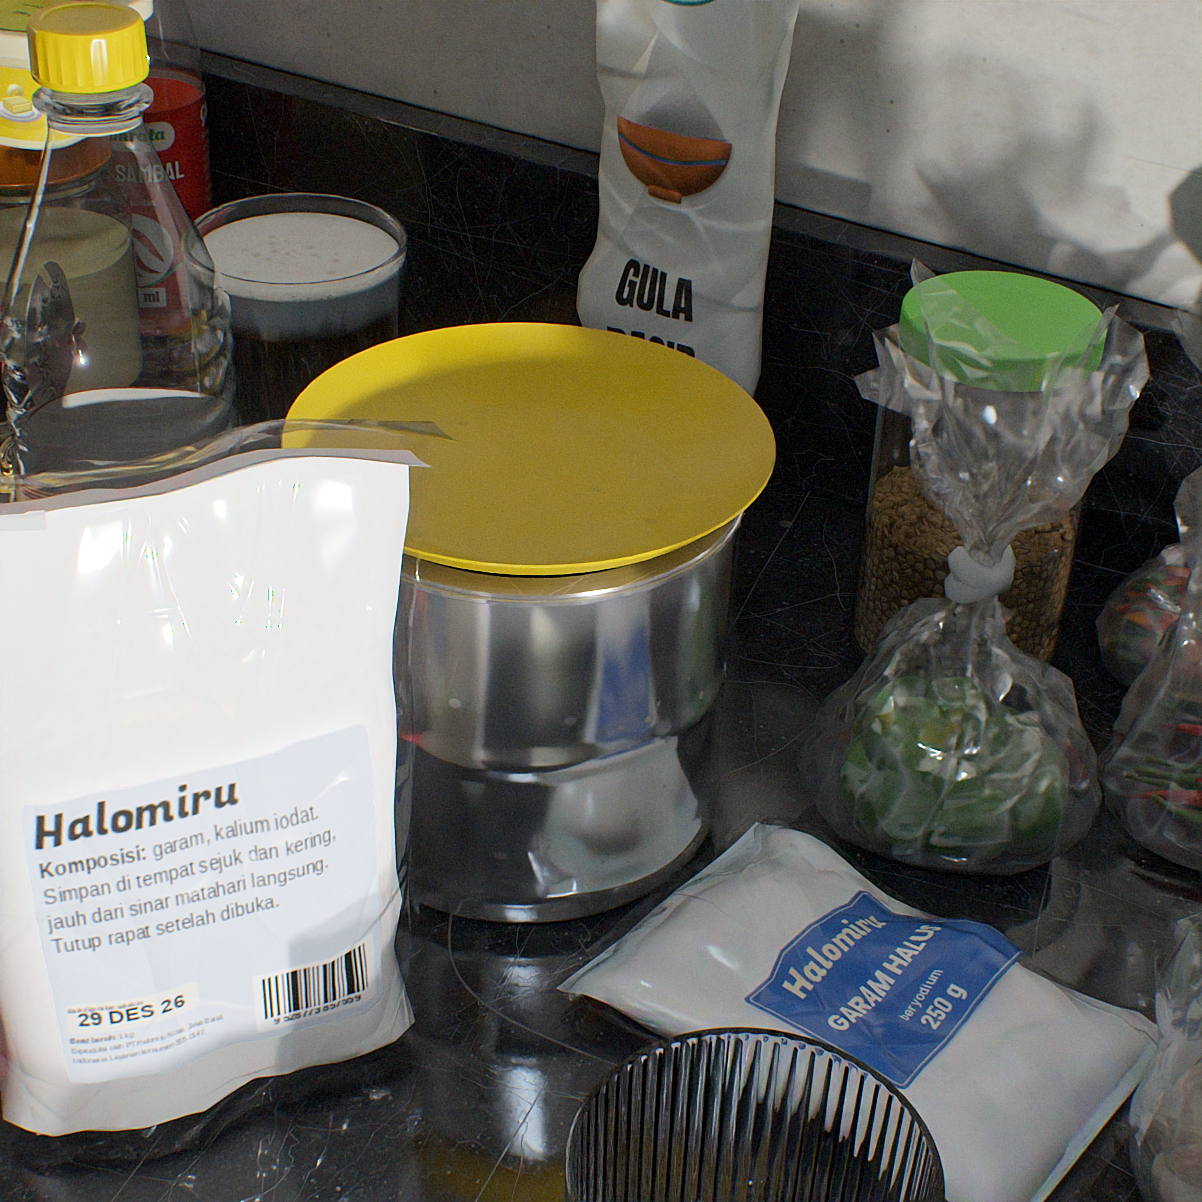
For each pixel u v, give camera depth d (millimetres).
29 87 809
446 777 619
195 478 449
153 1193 557
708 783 669
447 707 604
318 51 938
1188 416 770
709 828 693
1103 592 822
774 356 856
